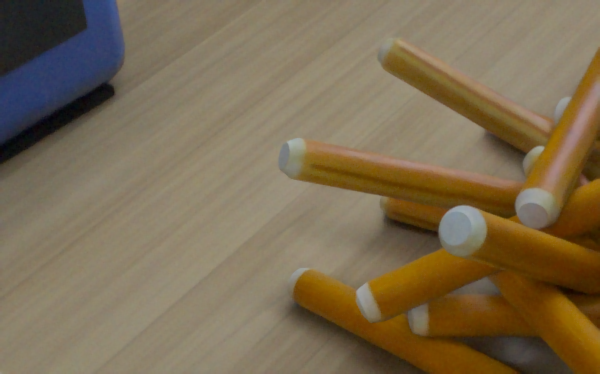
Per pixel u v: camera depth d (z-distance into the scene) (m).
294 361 0.360
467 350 0.340
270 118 0.467
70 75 0.467
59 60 0.462
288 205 0.421
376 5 0.530
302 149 0.342
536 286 0.326
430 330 0.341
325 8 0.533
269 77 0.491
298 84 0.484
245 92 0.484
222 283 0.392
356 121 0.459
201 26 0.531
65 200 0.437
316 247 0.401
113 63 0.482
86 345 0.375
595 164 0.370
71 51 0.465
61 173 0.451
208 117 0.472
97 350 0.372
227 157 0.448
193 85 0.492
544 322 0.316
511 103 0.382
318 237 0.405
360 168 0.347
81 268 0.405
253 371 0.358
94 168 0.451
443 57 0.490
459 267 0.332
